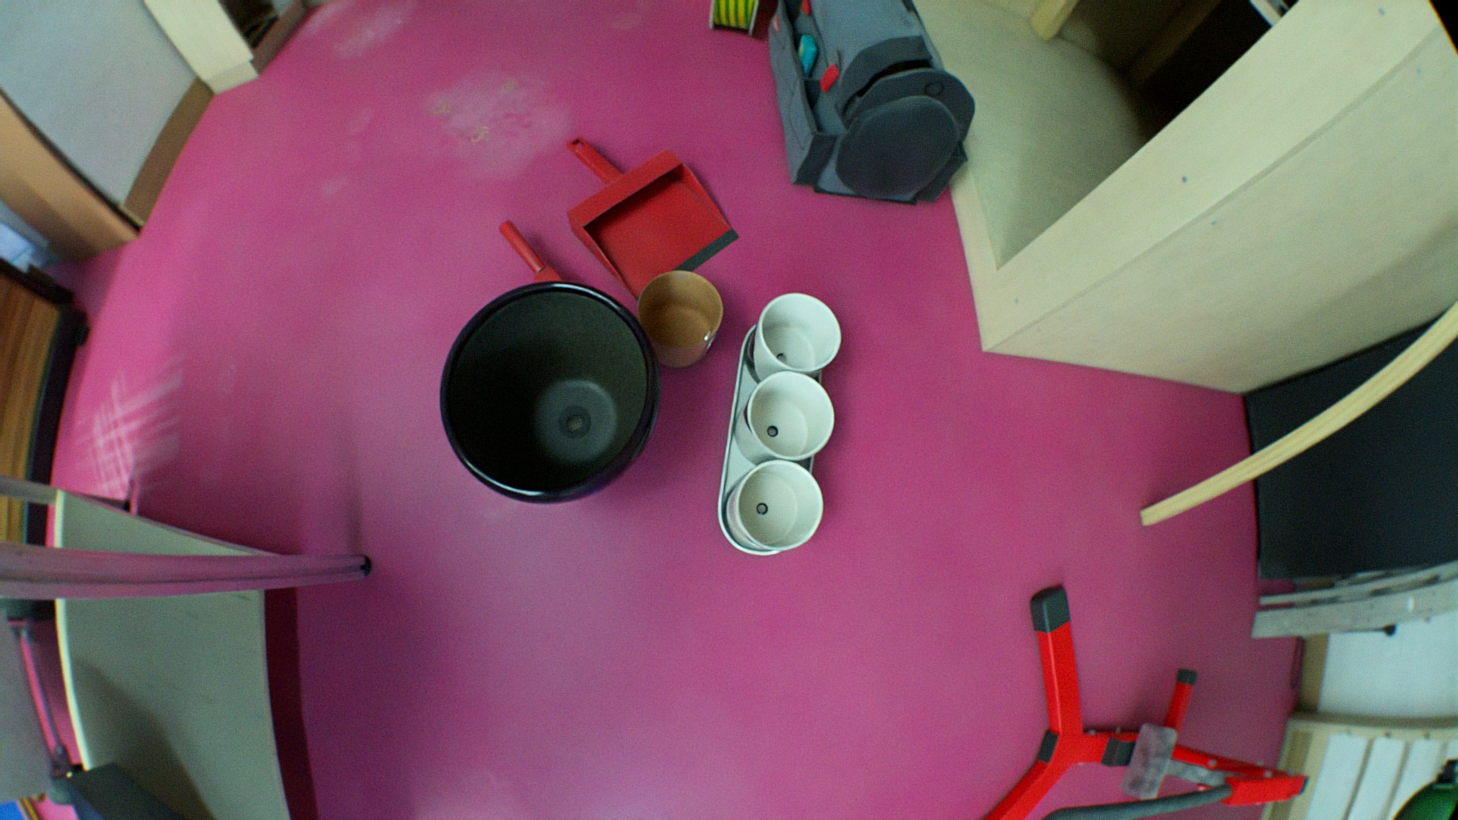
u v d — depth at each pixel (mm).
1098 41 1026
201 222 728
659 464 734
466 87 855
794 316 742
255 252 730
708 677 675
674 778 636
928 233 880
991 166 845
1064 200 858
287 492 653
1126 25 909
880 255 853
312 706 582
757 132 888
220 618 400
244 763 359
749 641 693
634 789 625
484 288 763
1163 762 531
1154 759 552
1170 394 891
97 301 642
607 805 614
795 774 653
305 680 590
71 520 359
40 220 388
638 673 667
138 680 342
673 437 744
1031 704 708
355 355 715
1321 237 275
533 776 612
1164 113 1098
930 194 865
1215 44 769
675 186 834
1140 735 607
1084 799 669
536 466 658
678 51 926
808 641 701
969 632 726
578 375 718
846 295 827
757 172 865
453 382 532
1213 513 844
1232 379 837
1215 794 340
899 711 688
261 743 373
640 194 824
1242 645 782
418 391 716
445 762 598
